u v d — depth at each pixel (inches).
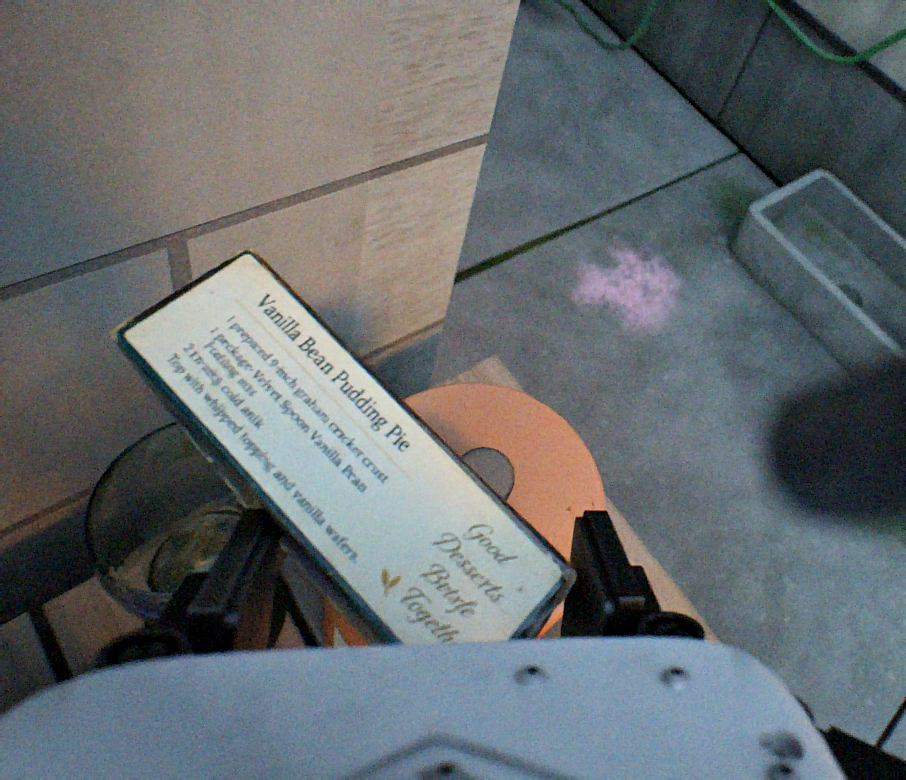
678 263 63.07
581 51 78.76
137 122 12.89
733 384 56.62
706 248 65.30
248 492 6.43
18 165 12.02
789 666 44.41
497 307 54.52
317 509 6.34
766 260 63.07
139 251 14.75
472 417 15.36
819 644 45.82
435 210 20.49
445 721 3.65
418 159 18.56
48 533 18.66
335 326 21.00
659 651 4.42
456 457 6.83
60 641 15.60
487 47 17.52
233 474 6.48
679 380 55.32
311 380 6.88
